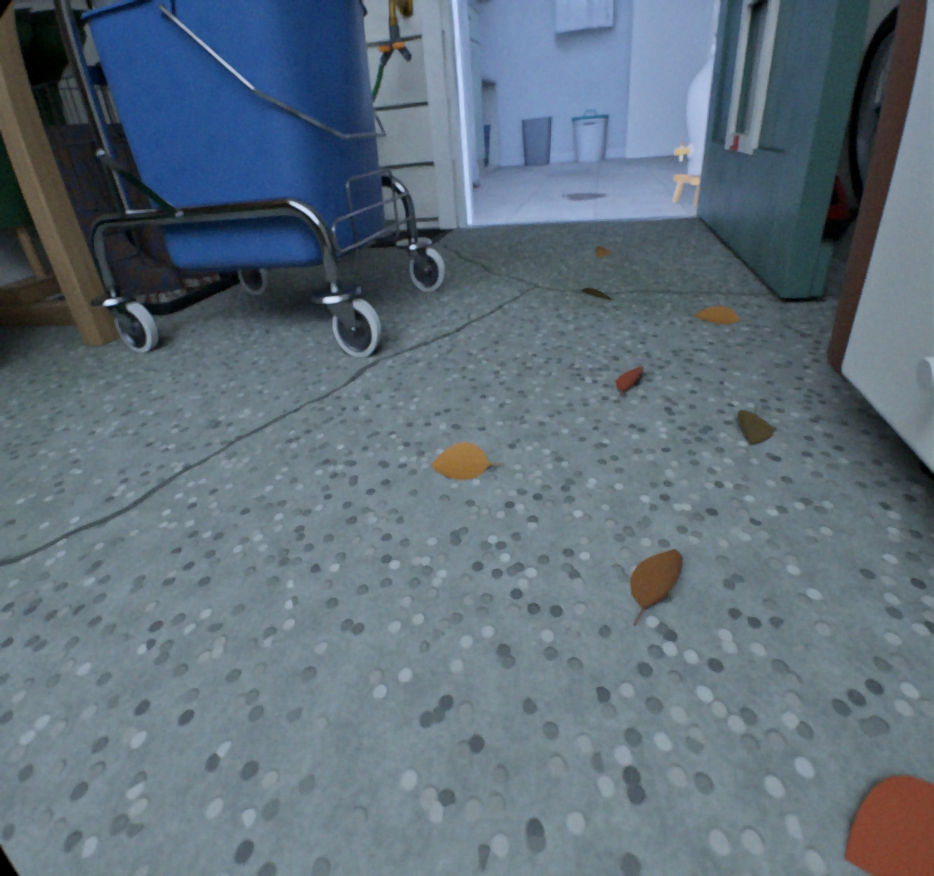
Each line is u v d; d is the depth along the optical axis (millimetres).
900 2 424
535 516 386
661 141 3462
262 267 734
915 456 406
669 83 3305
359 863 208
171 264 1128
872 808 203
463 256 1221
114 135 1024
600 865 201
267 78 593
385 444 497
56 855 216
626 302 810
